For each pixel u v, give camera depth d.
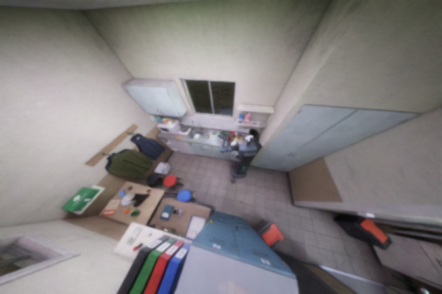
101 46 1.243
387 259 1.515
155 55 1.293
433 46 0.534
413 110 0.810
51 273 0.627
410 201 0.793
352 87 0.761
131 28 1.107
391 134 0.964
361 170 1.131
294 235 1.848
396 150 0.914
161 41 1.152
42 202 1.061
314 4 0.760
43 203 1.068
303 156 1.771
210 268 0.505
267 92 1.408
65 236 0.962
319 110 0.974
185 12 0.926
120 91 1.520
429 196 0.724
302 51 0.989
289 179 2.439
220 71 1.299
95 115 1.313
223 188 2.403
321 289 1.014
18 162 0.901
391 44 0.556
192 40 1.088
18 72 0.829
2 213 0.879
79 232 1.065
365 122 0.984
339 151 1.411
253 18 0.876
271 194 2.290
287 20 0.849
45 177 1.048
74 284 0.599
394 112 0.853
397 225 1.464
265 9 0.824
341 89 0.787
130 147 1.833
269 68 1.164
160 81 1.553
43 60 0.917
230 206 2.165
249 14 0.862
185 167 2.778
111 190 1.673
